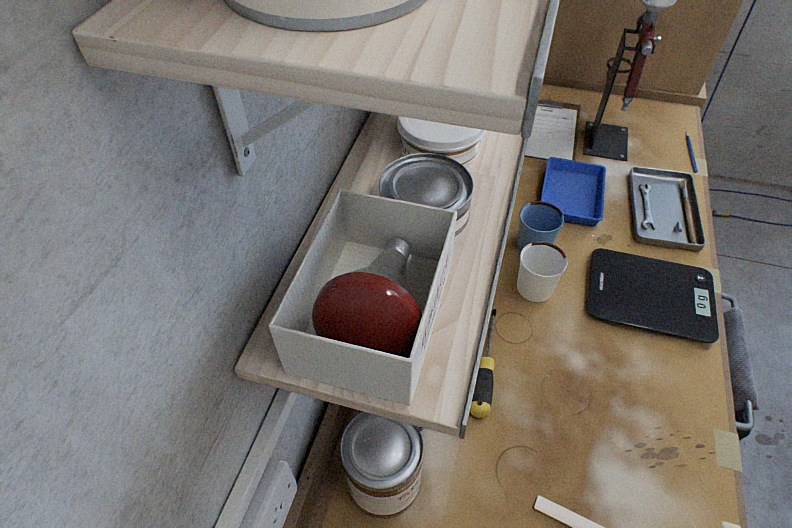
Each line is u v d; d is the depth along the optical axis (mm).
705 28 1299
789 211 2338
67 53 252
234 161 419
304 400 726
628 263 1038
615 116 1368
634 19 1329
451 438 841
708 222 1131
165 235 354
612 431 845
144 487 392
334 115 610
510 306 999
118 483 361
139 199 322
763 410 1761
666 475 802
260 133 397
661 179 1212
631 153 1275
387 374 427
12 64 227
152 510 410
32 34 233
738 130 2299
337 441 834
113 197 301
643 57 1096
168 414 403
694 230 1111
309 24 240
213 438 484
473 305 525
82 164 275
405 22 247
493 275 549
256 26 246
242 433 546
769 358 1883
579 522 757
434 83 215
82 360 304
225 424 503
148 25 248
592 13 1346
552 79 1492
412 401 462
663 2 1036
